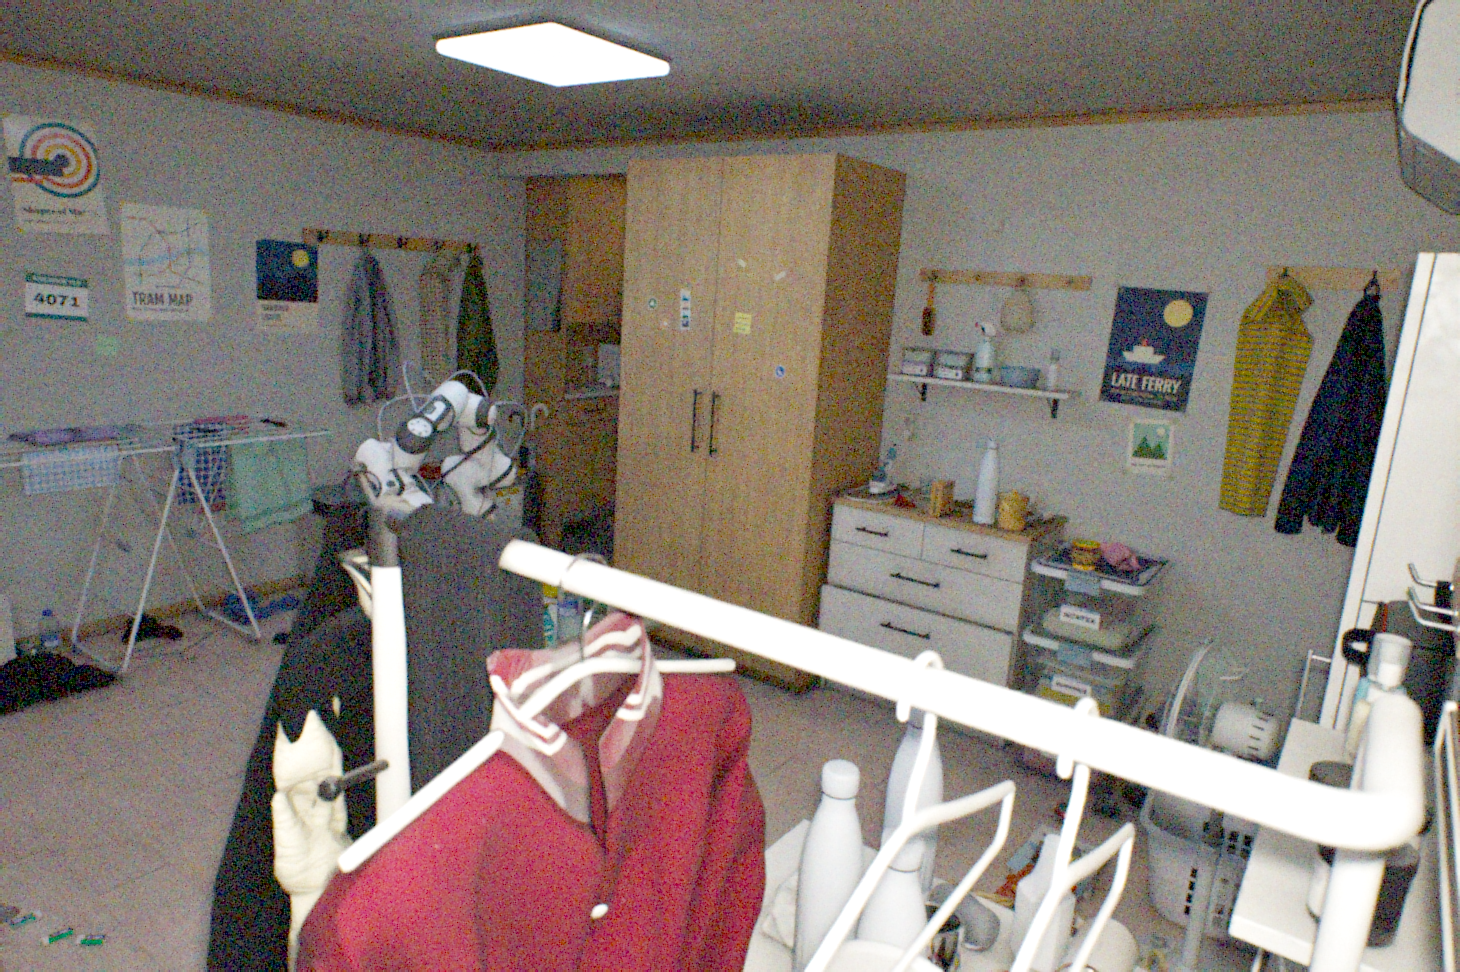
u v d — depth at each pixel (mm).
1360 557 1369
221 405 4204
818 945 1134
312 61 3270
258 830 885
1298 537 3126
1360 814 413
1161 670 3446
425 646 788
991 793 688
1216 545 3278
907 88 3131
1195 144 3148
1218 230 3142
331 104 4159
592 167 4770
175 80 3788
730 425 3738
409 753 832
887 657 548
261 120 4130
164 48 3203
